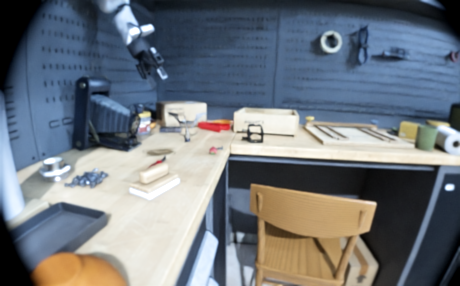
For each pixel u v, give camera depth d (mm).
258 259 879
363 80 1191
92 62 751
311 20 1129
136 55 708
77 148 668
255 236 1631
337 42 1123
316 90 1230
